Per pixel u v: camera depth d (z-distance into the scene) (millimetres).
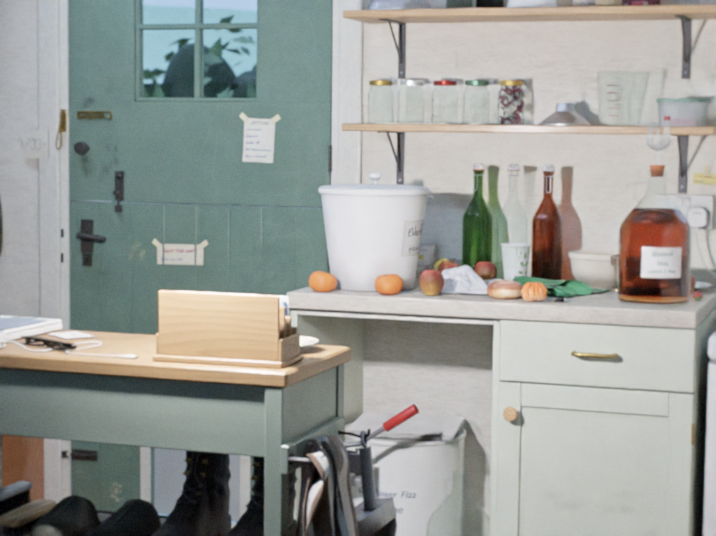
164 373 2713
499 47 4141
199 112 4445
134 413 2748
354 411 4250
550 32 4092
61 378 2791
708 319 3708
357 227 3756
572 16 3905
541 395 3587
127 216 4549
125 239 4557
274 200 4391
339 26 4265
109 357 2787
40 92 4587
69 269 4630
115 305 4586
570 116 3963
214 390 2693
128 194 4542
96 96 4550
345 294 3727
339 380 2926
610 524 3566
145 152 4512
